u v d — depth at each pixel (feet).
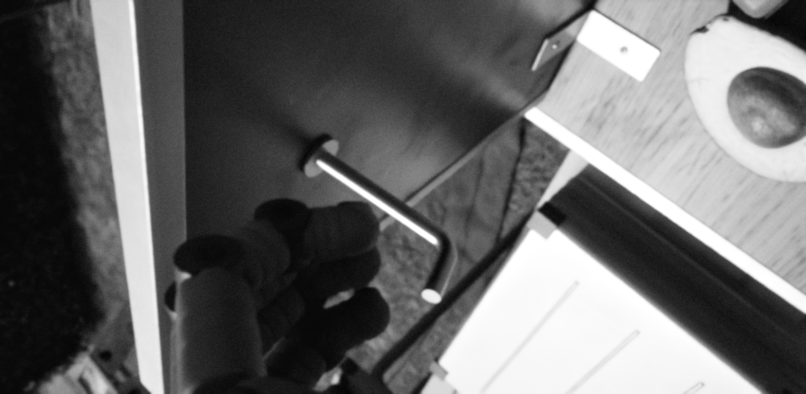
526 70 1.357
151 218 0.637
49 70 10.055
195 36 0.532
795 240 1.396
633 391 2.343
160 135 0.569
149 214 0.631
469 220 5.585
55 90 10.380
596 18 1.433
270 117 0.698
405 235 6.405
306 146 0.804
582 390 2.516
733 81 1.181
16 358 13.937
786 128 1.128
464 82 1.107
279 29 0.614
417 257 6.345
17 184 11.201
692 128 1.422
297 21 0.628
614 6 1.401
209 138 0.636
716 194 1.460
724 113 1.237
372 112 0.893
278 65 0.649
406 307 6.975
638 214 2.328
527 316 2.512
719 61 1.197
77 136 10.627
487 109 1.314
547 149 4.802
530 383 2.702
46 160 12.021
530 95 1.515
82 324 15.372
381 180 1.090
